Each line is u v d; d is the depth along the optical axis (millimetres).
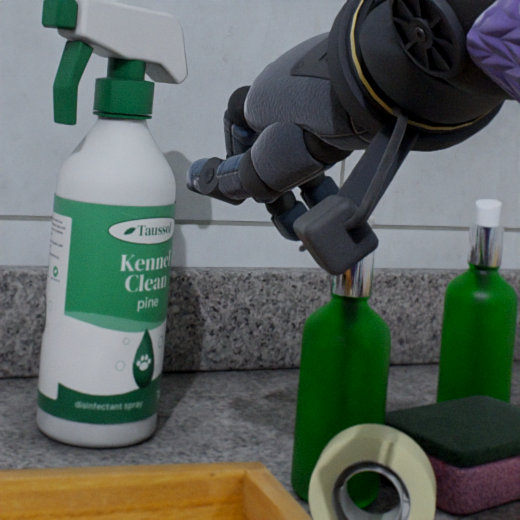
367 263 532
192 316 734
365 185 336
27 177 712
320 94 401
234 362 747
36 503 399
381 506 531
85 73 725
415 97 328
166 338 727
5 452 560
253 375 742
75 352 573
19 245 711
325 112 397
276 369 762
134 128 594
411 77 321
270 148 423
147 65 620
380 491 550
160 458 570
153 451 580
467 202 847
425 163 831
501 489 542
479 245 659
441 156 837
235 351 747
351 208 313
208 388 703
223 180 455
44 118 715
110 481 407
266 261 781
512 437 554
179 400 672
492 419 582
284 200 489
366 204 305
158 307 590
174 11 749
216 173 460
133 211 575
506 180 861
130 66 597
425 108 332
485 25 281
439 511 530
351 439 469
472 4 286
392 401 708
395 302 796
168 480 414
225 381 722
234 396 690
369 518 479
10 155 707
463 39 290
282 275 760
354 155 807
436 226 837
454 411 591
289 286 762
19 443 575
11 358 686
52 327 583
